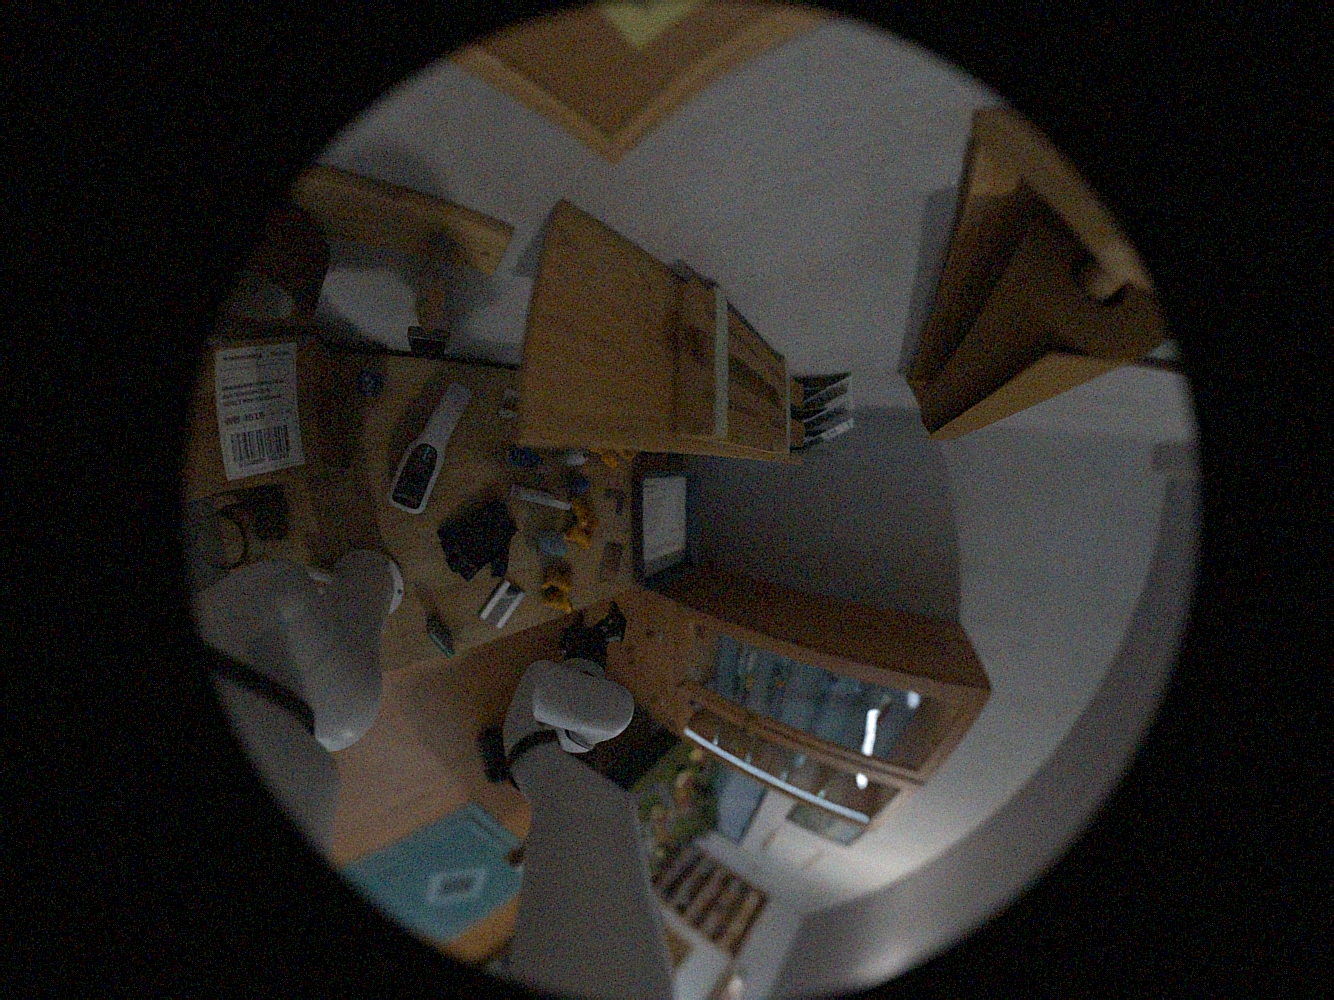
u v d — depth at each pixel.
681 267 0.205
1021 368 0.090
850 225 0.122
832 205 0.108
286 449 0.098
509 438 0.427
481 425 0.379
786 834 1.097
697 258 0.191
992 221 0.059
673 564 0.867
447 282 0.156
